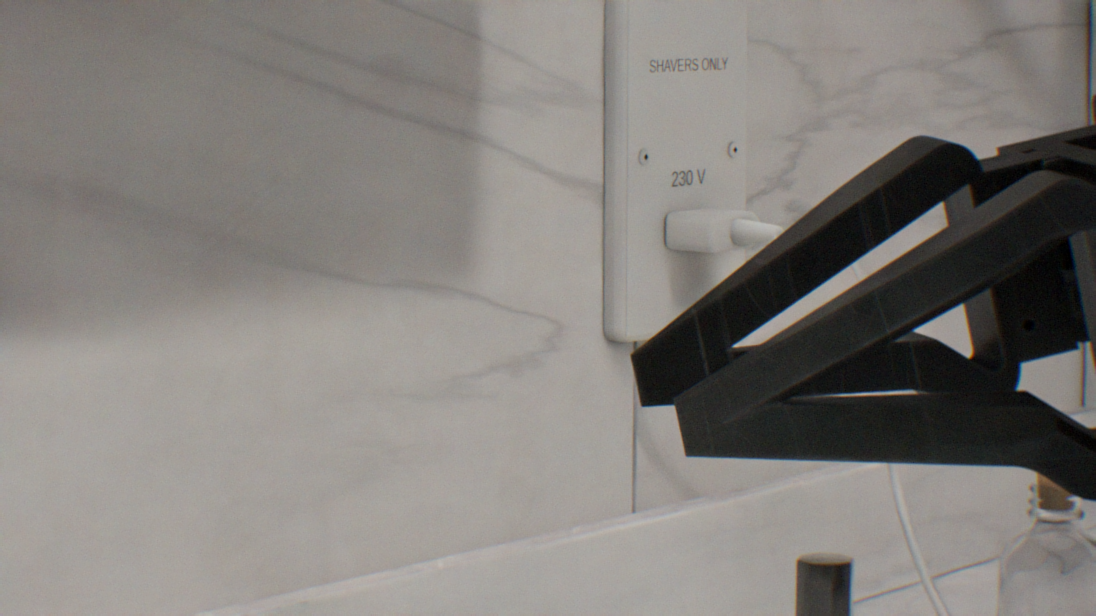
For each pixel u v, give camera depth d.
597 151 1.125
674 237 1.139
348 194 1.019
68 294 0.922
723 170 1.172
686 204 1.154
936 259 0.471
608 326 1.131
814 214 0.556
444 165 1.057
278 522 1.000
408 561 1.053
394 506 1.046
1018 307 0.553
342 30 1.012
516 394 1.095
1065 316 0.554
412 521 1.053
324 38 1.006
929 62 1.307
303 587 1.011
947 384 0.552
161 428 0.956
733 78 1.175
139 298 0.945
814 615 0.945
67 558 0.927
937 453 0.476
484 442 1.082
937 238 0.482
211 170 0.967
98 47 0.926
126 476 0.945
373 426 1.035
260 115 0.984
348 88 1.016
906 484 1.283
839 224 0.546
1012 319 0.553
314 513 1.014
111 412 0.938
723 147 1.172
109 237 0.934
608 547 1.119
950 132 1.324
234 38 0.972
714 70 1.164
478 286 1.075
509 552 1.075
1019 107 1.371
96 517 0.936
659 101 1.137
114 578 0.943
